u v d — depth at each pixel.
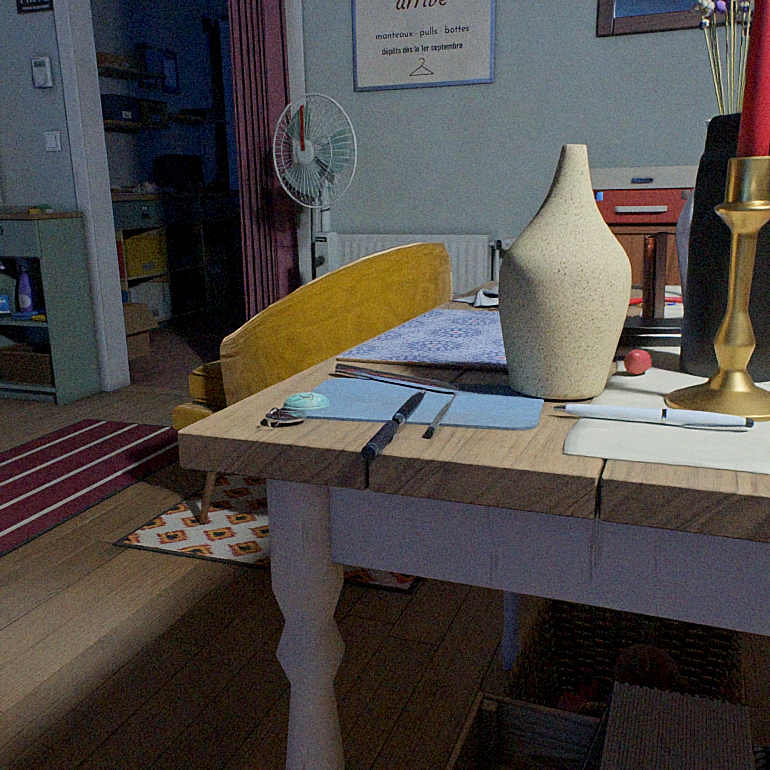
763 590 0.535
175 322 5.610
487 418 0.611
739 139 0.590
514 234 2.950
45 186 3.656
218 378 2.132
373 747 1.367
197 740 1.394
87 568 2.030
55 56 3.475
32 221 3.346
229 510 2.354
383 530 0.629
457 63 2.870
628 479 0.490
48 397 3.623
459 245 2.925
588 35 2.710
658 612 0.564
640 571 0.562
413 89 2.959
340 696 1.503
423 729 1.408
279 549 0.648
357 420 0.618
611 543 0.565
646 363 0.728
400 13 2.901
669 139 2.696
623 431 0.576
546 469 0.508
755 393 0.617
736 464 0.507
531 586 0.594
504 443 0.559
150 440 3.026
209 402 2.164
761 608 0.538
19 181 3.701
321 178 2.714
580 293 0.621
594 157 2.791
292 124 2.703
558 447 0.549
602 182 2.405
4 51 3.562
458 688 1.518
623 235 2.396
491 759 1.097
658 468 0.506
